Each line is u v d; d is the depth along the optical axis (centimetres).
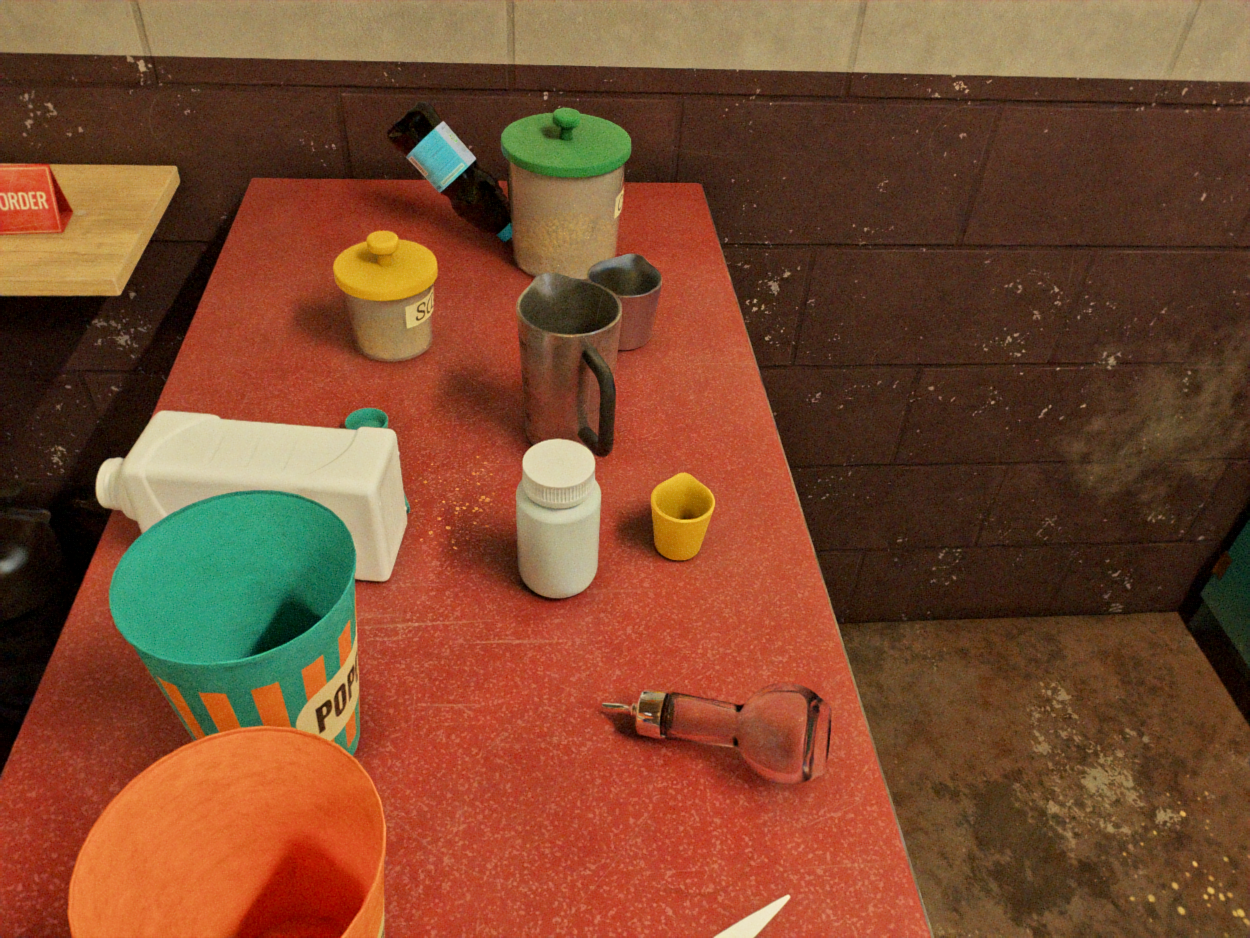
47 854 57.3
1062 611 196.5
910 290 142.9
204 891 49.8
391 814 60.3
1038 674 186.3
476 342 97.2
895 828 61.5
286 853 51.6
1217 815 166.5
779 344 147.2
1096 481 172.6
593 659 69.7
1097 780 170.2
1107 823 164.3
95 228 109.2
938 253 139.2
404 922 55.6
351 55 114.6
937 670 185.7
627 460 85.5
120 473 71.4
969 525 177.3
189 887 48.8
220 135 119.4
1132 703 182.6
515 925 55.8
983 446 164.7
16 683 152.7
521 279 106.2
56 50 111.5
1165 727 179.1
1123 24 120.0
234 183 123.5
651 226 116.4
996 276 142.6
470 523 78.9
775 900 57.7
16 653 148.7
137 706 64.9
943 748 173.3
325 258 107.2
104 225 109.8
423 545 76.9
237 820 49.1
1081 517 178.5
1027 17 118.5
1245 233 141.4
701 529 74.6
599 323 83.6
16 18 108.9
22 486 138.2
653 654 70.3
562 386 79.5
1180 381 158.9
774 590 75.4
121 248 106.4
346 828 49.0
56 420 144.9
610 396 75.5
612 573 75.8
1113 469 171.0
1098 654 190.7
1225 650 193.2
